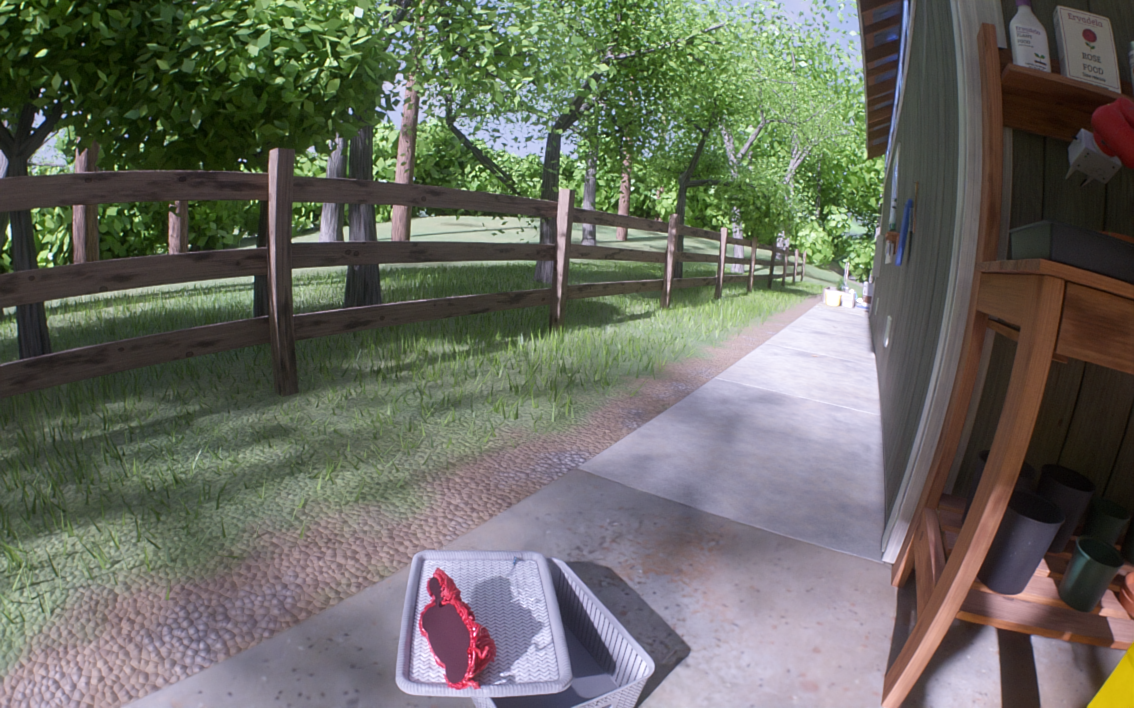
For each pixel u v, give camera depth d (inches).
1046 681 23.60
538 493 61.54
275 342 86.53
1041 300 19.43
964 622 34.59
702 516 57.85
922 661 25.43
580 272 411.75
